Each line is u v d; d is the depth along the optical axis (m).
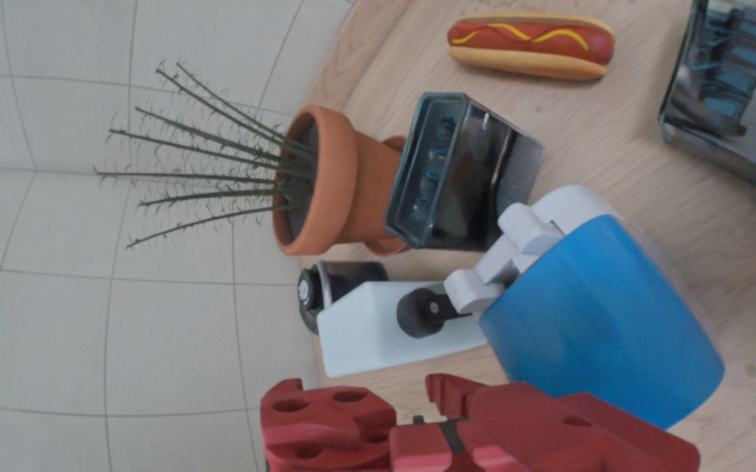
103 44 0.257
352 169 0.215
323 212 0.212
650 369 0.054
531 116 0.198
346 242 0.271
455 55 0.226
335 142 0.209
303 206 0.262
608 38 0.126
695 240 0.110
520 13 0.168
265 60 0.369
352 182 0.216
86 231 0.372
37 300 0.282
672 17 0.105
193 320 0.413
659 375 0.052
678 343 0.052
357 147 0.232
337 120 0.221
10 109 0.243
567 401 0.052
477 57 0.205
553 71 0.159
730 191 0.093
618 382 0.059
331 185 0.208
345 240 0.262
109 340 0.327
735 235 0.092
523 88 0.203
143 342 0.355
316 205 0.207
